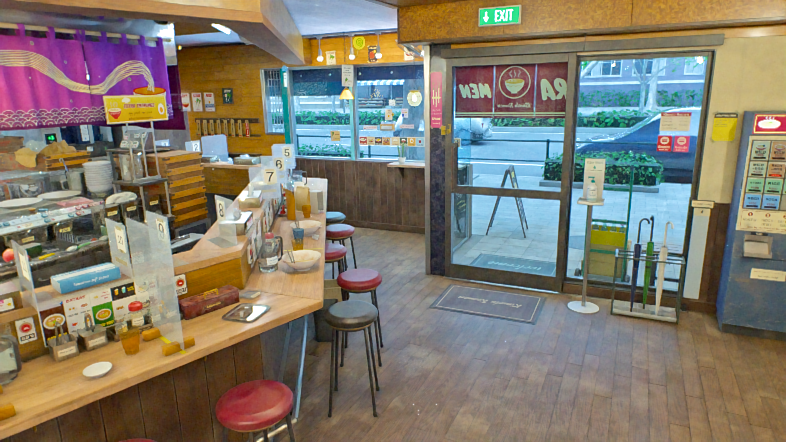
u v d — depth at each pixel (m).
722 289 3.925
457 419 2.924
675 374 3.325
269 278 2.640
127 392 2.101
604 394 3.128
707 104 3.895
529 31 3.952
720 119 3.850
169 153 4.220
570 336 3.859
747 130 3.575
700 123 3.960
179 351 1.912
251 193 3.390
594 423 2.862
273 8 3.240
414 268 5.392
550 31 3.884
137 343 1.982
